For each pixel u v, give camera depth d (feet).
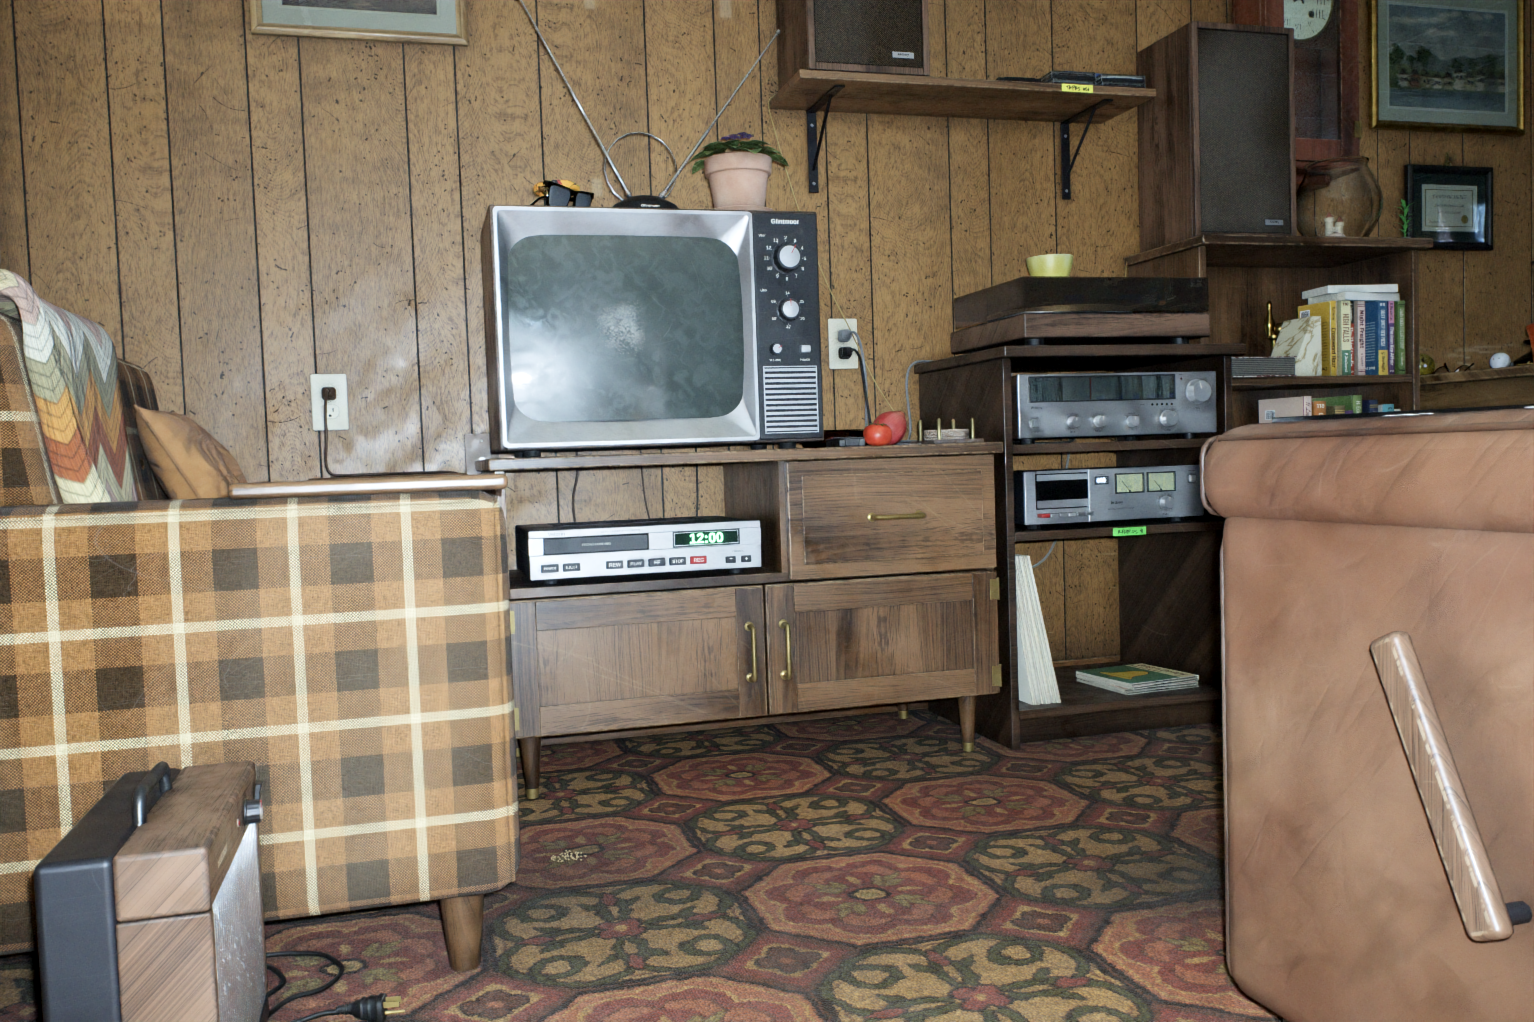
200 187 7.955
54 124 7.711
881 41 8.383
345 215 8.204
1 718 4.171
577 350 7.095
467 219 8.422
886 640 7.683
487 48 8.414
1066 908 5.257
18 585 4.170
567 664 7.140
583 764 8.085
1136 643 9.589
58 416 4.819
